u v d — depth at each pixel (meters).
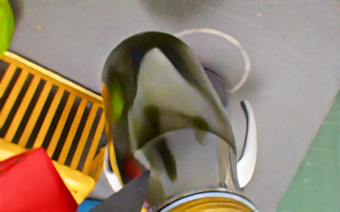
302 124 0.397
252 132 0.325
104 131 0.436
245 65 0.355
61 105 0.416
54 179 0.193
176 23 0.334
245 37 0.336
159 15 0.331
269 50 0.342
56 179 0.195
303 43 0.334
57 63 0.378
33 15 0.344
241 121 0.403
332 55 0.339
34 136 0.455
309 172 0.759
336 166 0.773
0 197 0.172
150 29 0.341
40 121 0.437
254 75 0.362
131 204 0.141
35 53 0.372
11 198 0.175
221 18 0.326
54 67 0.382
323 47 0.334
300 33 0.328
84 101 0.391
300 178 0.749
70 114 0.424
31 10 0.341
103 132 0.438
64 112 0.376
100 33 0.349
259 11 0.318
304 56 0.342
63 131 0.444
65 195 0.196
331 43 0.331
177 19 0.331
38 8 0.339
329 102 0.374
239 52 0.347
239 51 0.346
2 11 0.307
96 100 0.393
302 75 0.356
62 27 0.349
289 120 0.395
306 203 0.717
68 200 0.196
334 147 0.801
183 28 0.337
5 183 0.175
